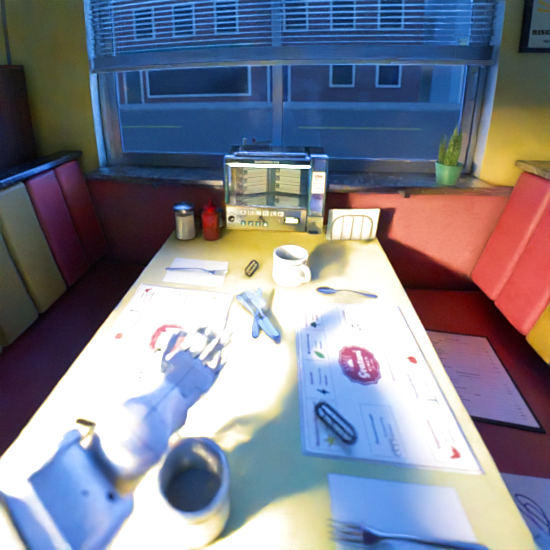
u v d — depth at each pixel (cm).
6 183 87.9
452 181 89.2
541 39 79.9
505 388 64.9
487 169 93.5
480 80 92.2
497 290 88.0
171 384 35.6
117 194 127.8
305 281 73.8
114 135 131.3
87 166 127.6
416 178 98.0
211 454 33.3
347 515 30.4
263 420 43.0
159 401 30.7
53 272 101.2
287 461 36.9
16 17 117.5
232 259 91.7
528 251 79.7
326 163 90.0
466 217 98.9
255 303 69.0
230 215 100.6
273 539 28.8
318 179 91.2
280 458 37.4
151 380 34.7
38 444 39.1
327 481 34.2
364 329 60.6
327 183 100.2
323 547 27.8
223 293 75.8
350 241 98.2
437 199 99.8
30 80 123.5
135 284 80.0
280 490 33.5
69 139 126.3
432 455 35.9
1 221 86.2
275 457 37.5
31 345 86.1
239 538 29.0
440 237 102.7
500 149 91.0
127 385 49.7
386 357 53.0
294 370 52.0
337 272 82.0
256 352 56.7
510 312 80.0
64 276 106.7
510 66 84.4
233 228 101.4
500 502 30.0
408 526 28.8
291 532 29.3
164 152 128.9
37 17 115.4
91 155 125.8
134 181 123.3
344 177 103.0
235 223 101.1
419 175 100.8
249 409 44.9
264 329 61.9
